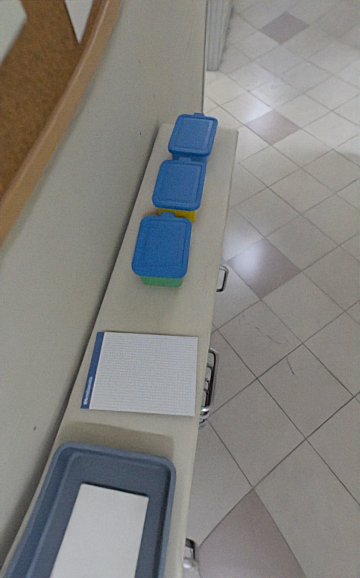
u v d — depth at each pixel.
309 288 1.711
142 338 0.642
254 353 1.541
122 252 0.760
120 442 0.557
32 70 0.373
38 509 0.483
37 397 0.500
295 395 1.442
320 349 1.544
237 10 3.187
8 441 0.447
